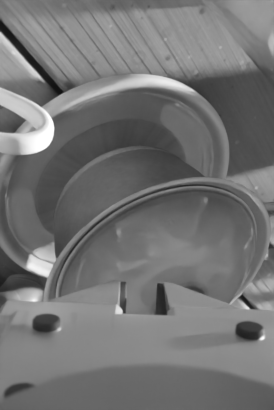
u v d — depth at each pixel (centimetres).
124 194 22.0
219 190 22.1
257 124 29.8
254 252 24.3
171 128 26.9
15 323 12.6
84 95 23.5
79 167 26.4
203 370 7.1
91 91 23.5
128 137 26.3
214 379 7.0
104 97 24.3
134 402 6.4
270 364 11.4
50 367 10.9
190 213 21.2
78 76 24.3
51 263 29.5
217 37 25.6
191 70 26.2
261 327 12.5
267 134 30.6
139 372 7.0
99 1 22.5
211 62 26.3
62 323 12.7
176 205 21.0
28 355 11.3
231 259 22.6
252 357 11.6
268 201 31.8
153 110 25.8
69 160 25.9
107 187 22.6
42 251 28.9
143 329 12.6
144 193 20.5
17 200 26.2
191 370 7.1
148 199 21.0
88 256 21.1
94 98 24.1
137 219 20.8
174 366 7.2
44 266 29.2
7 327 12.6
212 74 26.8
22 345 11.7
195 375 7.0
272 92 28.8
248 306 41.4
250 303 41.1
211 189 21.9
